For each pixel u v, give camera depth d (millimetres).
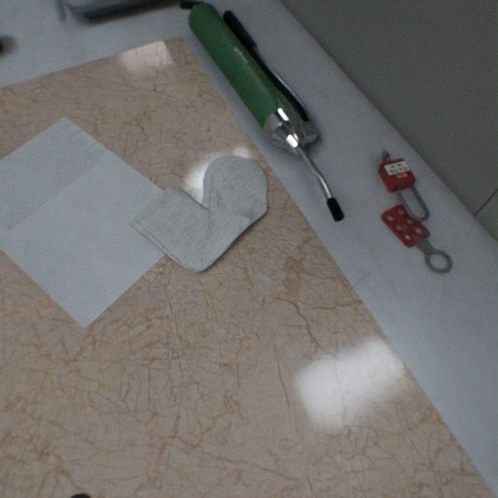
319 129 714
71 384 508
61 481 460
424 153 680
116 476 464
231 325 548
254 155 682
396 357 533
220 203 630
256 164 670
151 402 501
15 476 461
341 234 617
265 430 489
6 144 680
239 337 540
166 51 796
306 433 489
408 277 587
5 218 614
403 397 511
